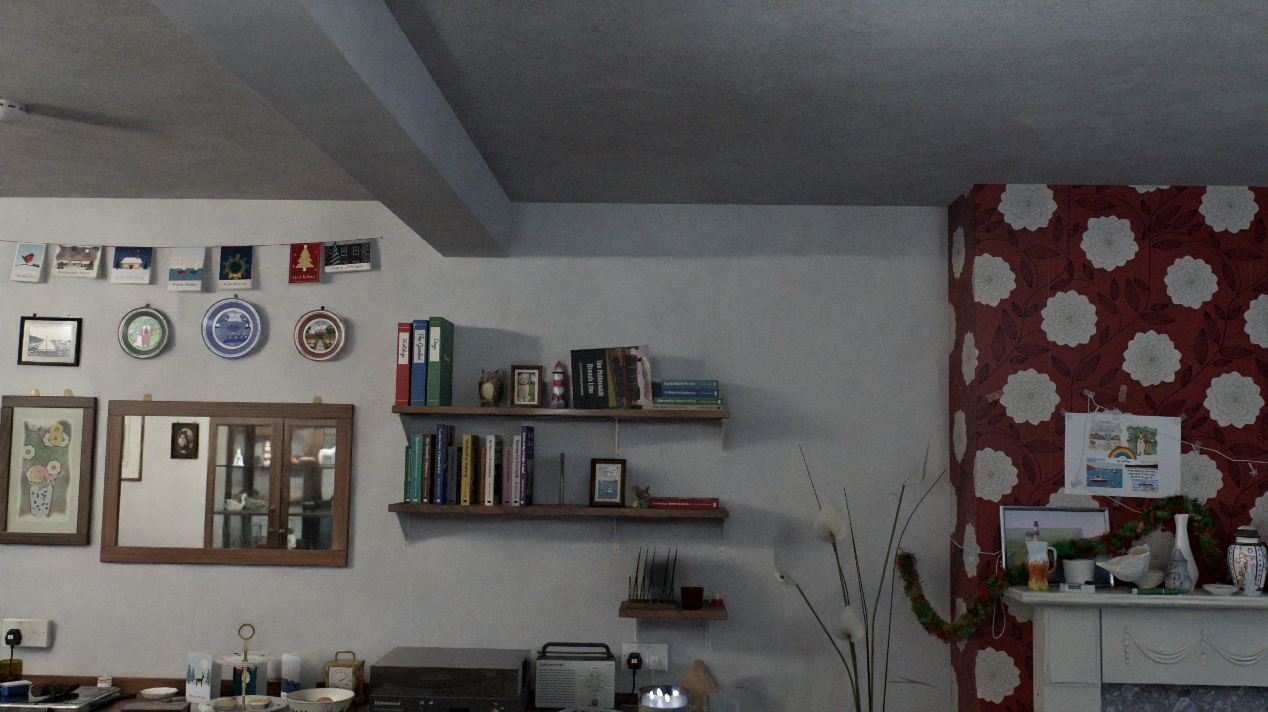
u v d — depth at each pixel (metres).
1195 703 3.266
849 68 2.427
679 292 3.758
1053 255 3.406
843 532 3.369
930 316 3.725
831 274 3.747
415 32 2.260
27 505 3.756
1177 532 3.261
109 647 3.720
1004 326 3.393
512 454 3.599
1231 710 3.261
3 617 3.739
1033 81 2.491
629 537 3.696
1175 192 3.410
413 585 3.705
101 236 3.836
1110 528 3.334
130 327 3.793
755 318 3.743
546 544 3.703
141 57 2.435
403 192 2.837
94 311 3.815
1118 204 3.413
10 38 2.333
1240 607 3.145
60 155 3.281
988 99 2.621
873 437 3.698
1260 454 3.338
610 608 3.679
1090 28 2.178
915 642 3.640
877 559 3.665
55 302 3.822
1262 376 3.357
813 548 3.674
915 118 2.779
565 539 3.702
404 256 3.797
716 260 3.763
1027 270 3.405
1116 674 3.201
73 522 3.747
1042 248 3.409
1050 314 3.392
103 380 3.794
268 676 3.696
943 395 3.702
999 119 2.775
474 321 3.771
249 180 3.552
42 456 3.768
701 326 3.746
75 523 3.746
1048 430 3.363
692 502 3.532
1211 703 3.264
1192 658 3.198
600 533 3.700
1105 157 3.108
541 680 3.541
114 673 3.712
